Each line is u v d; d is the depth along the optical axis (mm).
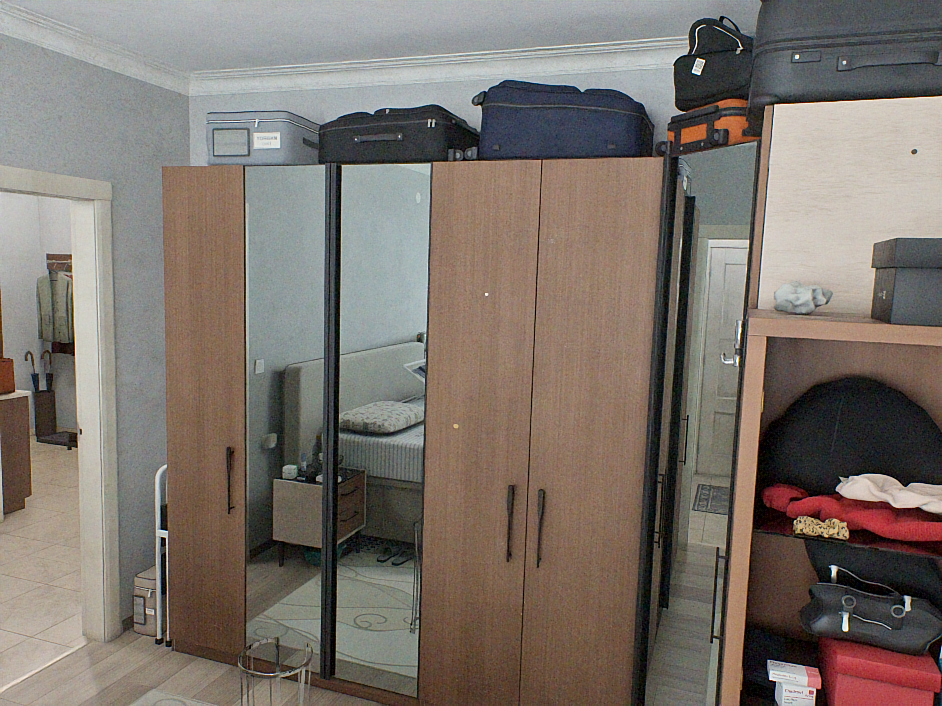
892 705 1396
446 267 2805
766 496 1498
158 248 3690
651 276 2545
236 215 3110
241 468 3231
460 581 2916
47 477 6150
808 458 1562
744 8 2553
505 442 2792
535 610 2817
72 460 6680
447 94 3335
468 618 2920
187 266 3224
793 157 1703
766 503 1502
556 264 2656
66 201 7313
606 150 2577
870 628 1441
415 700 3065
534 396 2734
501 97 2692
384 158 2921
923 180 1620
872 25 1637
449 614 2947
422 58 3249
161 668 3346
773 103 1718
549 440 2731
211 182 3137
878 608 1439
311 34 2992
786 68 1699
